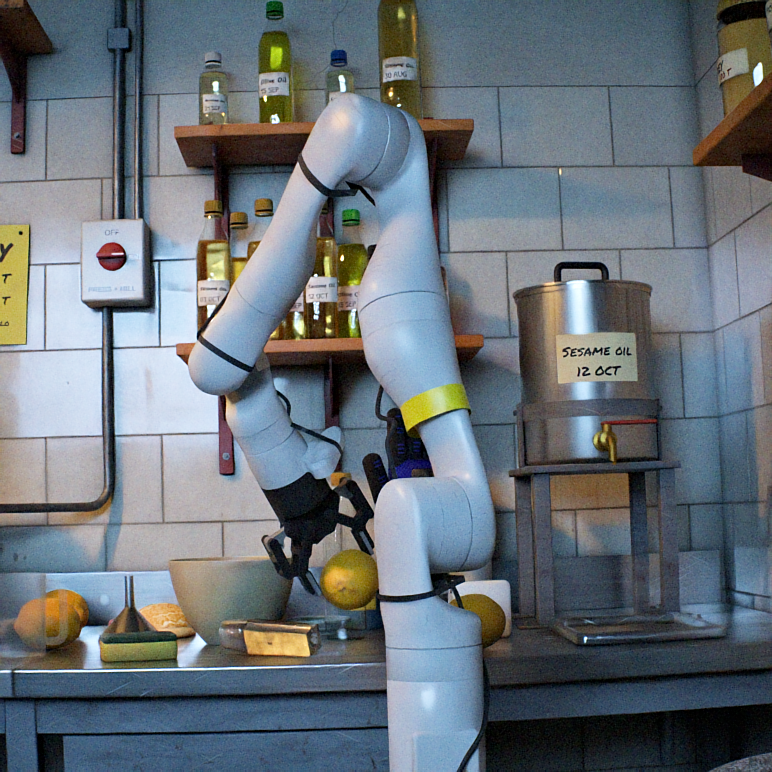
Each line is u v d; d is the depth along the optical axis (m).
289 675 1.568
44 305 2.246
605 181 2.305
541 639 1.761
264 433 1.544
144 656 1.642
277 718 1.597
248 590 1.784
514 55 2.321
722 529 2.251
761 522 2.040
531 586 2.110
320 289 2.084
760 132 1.308
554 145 2.308
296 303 2.173
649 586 2.118
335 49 2.310
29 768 1.573
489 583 1.802
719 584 2.227
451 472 1.280
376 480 1.919
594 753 2.203
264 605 1.802
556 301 1.985
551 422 1.977
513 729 2.203
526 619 2.075
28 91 2.281
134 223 2.191
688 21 2.342
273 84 2.143
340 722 1.599
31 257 2.252
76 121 2.279
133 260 2.185
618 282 1.976
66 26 2.296
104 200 2.267
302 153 1.405
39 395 2.229
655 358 2.276
